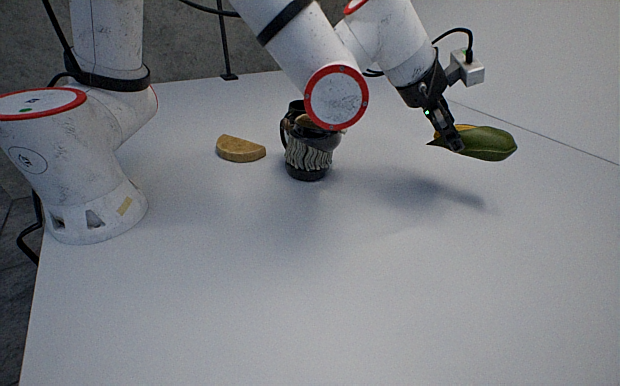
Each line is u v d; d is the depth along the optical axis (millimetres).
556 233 528
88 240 441
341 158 704
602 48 719
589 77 756
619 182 688
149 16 1456
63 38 375
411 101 455
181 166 635
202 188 576
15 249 1345
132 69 457
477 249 484
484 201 595
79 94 392
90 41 404
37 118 335
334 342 347
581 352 354
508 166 720
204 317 362
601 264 473
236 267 427
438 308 391
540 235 521
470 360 339
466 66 411
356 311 381
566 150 814
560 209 588
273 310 375
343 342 347
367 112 961
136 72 463
